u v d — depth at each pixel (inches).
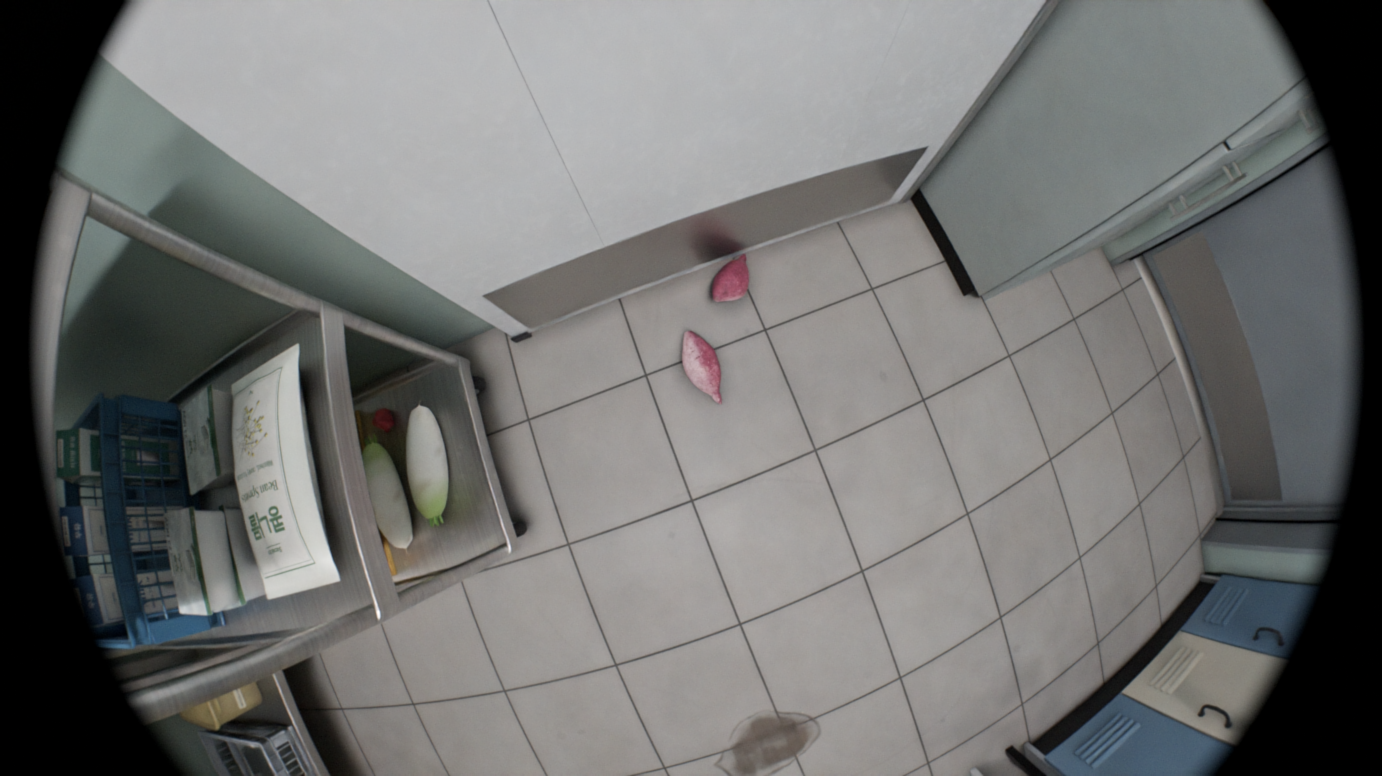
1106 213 19.84
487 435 35.52
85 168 5.66
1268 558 19.63
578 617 31.81
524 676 30.43
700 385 34.44
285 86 8.99
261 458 13.48
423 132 13.88
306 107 10.13
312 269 19.53
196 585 10.52
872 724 28.81
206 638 13.10
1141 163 16.11
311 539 13.41
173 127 8.04
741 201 29.30
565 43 13.06
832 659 30.55
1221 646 18.44
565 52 13.43
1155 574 29.96
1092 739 21.46
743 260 37.61
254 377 15.63
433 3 9.49
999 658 29.57
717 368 34.19
